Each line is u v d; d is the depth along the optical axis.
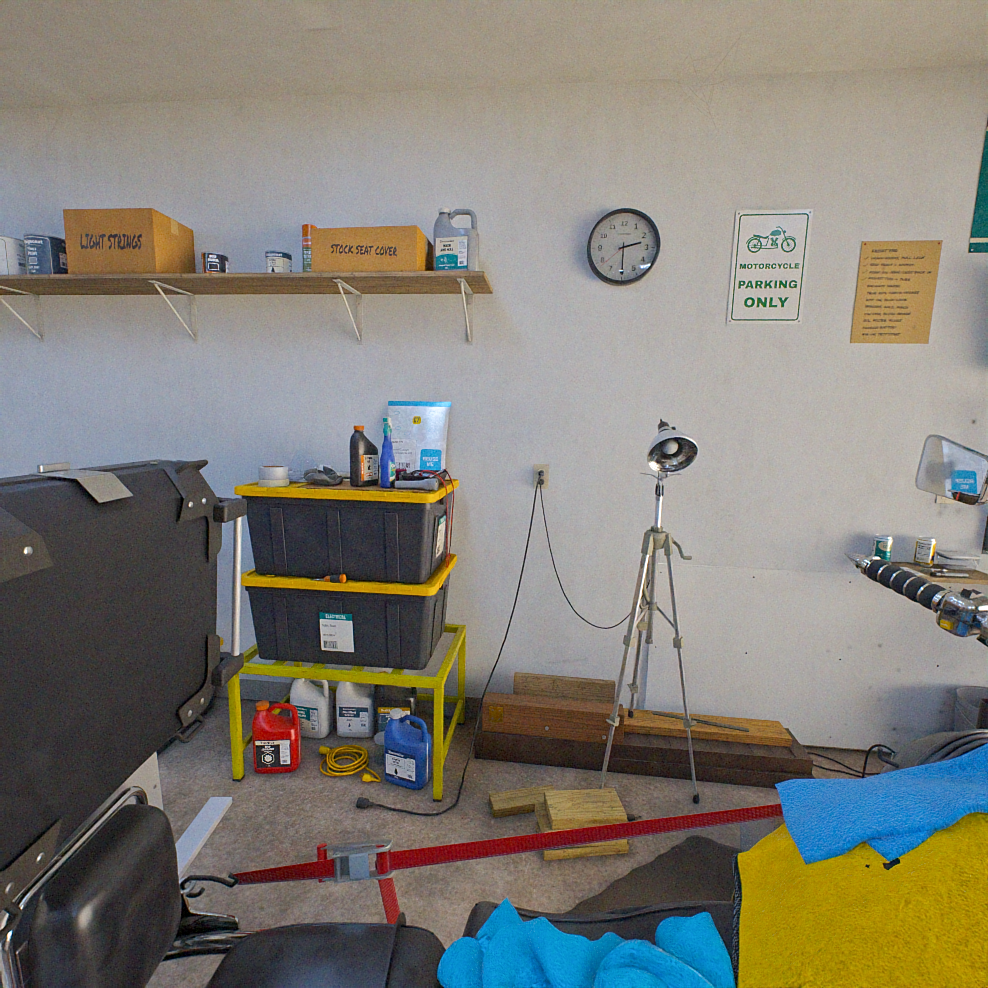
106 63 2.128
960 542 2.274
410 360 2.425
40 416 2.675
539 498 2.451
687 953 0.603
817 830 0.654
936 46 1.930
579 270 2.288
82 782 0.513
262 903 1.619
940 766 0.732
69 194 2.492
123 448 2.649
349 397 2.482
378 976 0.617
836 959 0.543
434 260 2.178
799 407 2.268
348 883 1.695
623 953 0.557
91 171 2.465
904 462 2.253
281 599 2.053
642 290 2.271
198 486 0.674
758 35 1.896
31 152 2.484
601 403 2.358
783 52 1.979
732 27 1.860
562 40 1.942
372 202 2.344
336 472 2.314
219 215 2.428
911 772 0.742
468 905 1.628
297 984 0.607
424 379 2.431
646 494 2.393
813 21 1.824
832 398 2.248
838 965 0.539
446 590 2.345
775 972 0.567
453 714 2.657
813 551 2.348
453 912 1.604
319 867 0.792
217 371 2.536
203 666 0.725
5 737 0.423
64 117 2.442
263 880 0.796
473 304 2.358
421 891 1.672
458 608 2.573
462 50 2.007
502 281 2.330
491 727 2.302
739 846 1.879
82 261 2.233
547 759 2.289
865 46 1.939
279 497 1.999
